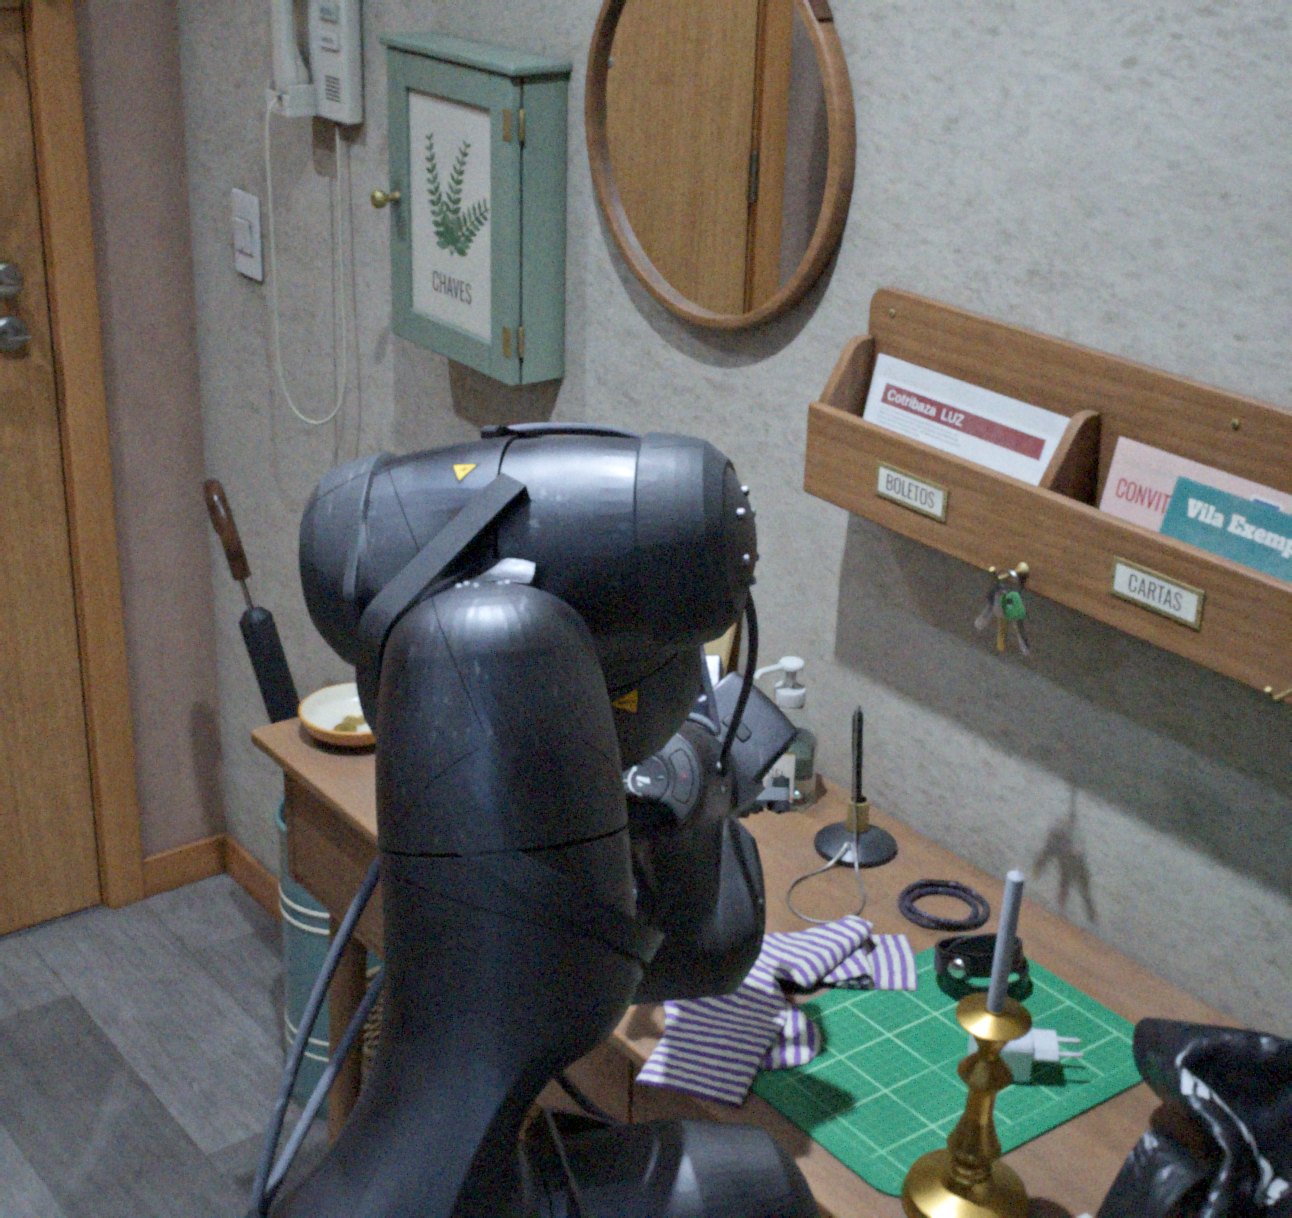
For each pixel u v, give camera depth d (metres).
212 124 2.735
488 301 2.134
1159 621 1.461
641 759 1.095
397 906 0.841
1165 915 1.623
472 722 0.821
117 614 2.976
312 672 2.848
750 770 1.330
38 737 2.981
